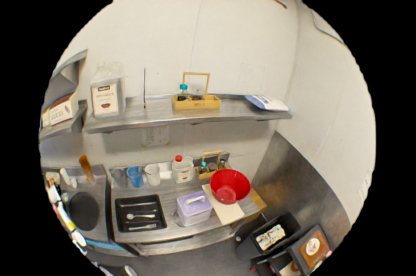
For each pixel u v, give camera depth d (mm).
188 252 1299
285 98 1244
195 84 894
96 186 851
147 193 981
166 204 940
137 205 876
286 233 1191
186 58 772
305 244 673
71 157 772
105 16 347
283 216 1264
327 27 412
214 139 1220
